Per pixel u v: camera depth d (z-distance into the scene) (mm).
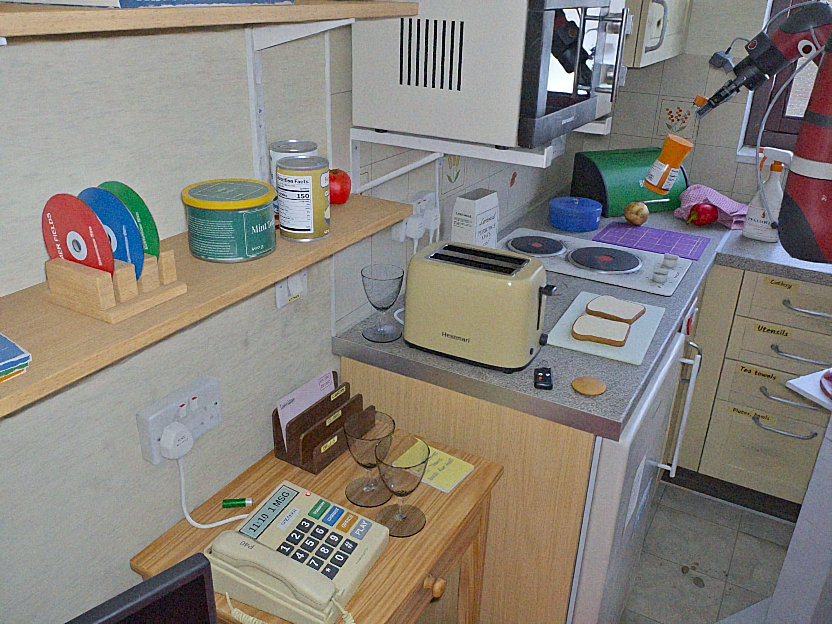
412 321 1429
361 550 1091
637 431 1328
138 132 965
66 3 689
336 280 1459
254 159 1170
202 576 812
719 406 2223
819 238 1378
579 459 1310
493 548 1493
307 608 973
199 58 1027
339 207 1207
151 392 1095
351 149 1392
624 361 1431
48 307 820
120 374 1034
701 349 2051
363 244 1517
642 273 1864
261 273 931
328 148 1339
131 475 1098
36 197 858
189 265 950
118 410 1046
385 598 1049
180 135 1029
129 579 1145
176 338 1115
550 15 1108
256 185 1005
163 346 1095
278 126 1209
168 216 1045
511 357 1357
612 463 1305
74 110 875
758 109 2551
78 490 1014
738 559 2164
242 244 954
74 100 872
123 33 910
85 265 808
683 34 2365
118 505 1088
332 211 1186
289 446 1318
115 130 933
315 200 1023
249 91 1126
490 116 1189
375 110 1294
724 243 2118
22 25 582
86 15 629
